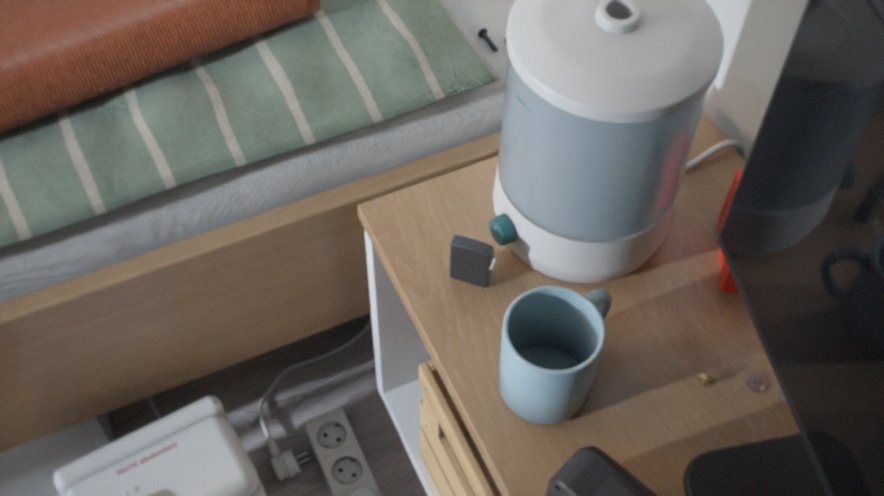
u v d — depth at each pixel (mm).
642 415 913
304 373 1518
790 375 807
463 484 1110
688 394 925
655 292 985
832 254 712
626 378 933
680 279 993
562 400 867
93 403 1240
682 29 818
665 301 979
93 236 1085
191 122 1095
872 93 632
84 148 1069
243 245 1133
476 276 971
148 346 1200
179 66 1140
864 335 688
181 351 1236
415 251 1007
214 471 1184
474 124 1205
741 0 1052
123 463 1191
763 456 878
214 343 1252
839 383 732
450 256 960
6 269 1065
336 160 1156
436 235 1018
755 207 820
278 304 1247
